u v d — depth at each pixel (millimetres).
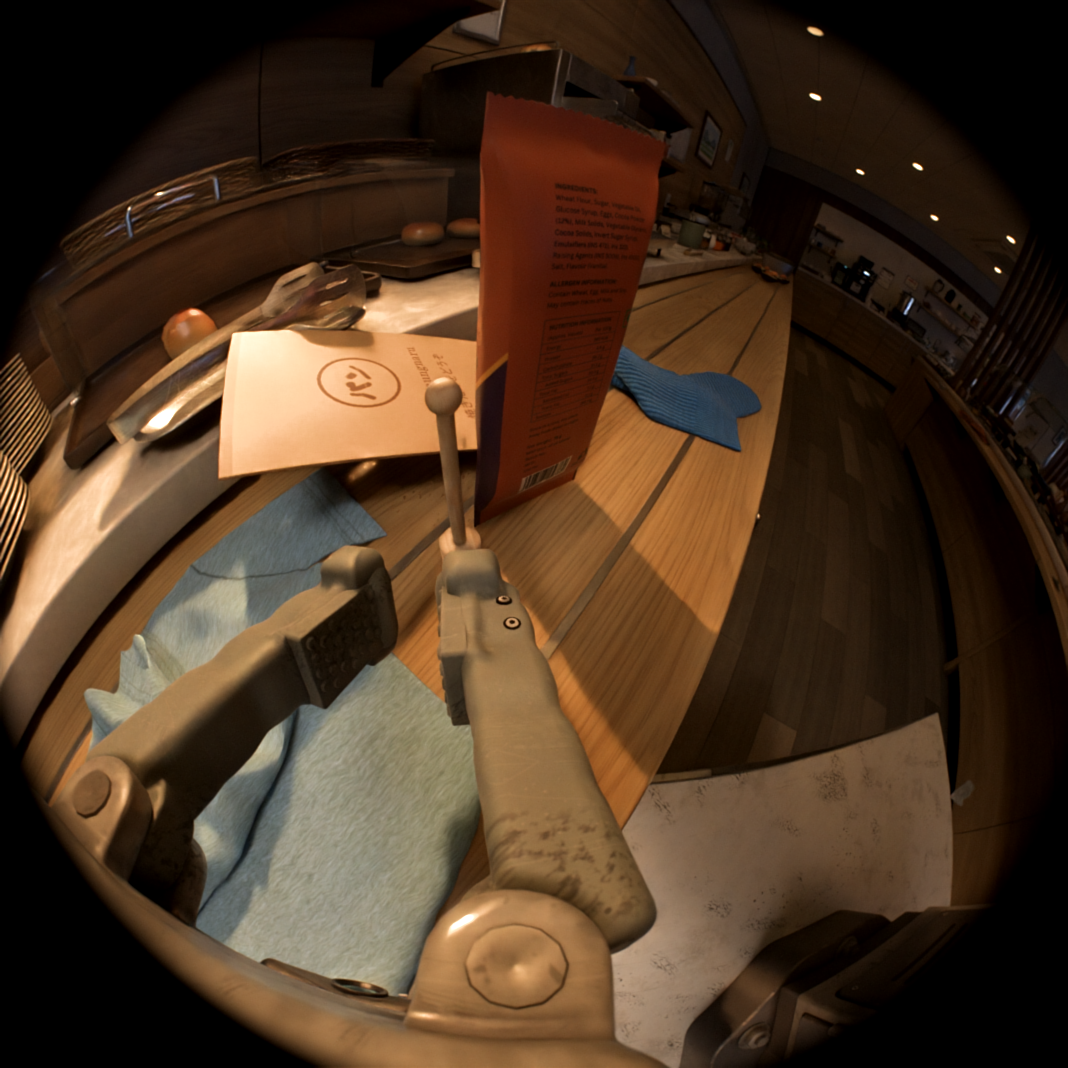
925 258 2335
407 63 309
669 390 309
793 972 85
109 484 125
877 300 3254
